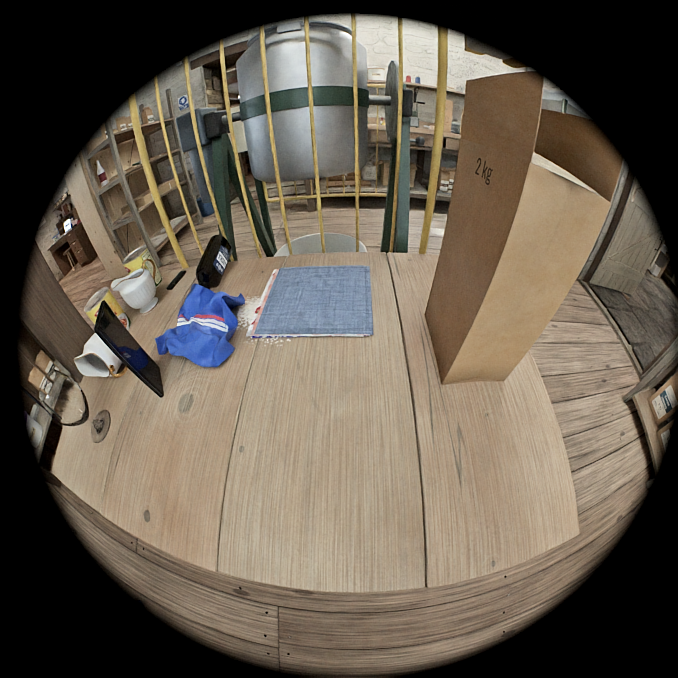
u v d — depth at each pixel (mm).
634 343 1101
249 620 416
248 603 465
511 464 232
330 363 334
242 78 343
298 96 381
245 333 374
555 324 1221
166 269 1756
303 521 209
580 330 1187
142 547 516
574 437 774
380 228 1946
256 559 178
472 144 159
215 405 294
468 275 220
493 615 381
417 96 1668
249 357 344
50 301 222
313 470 245
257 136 485
